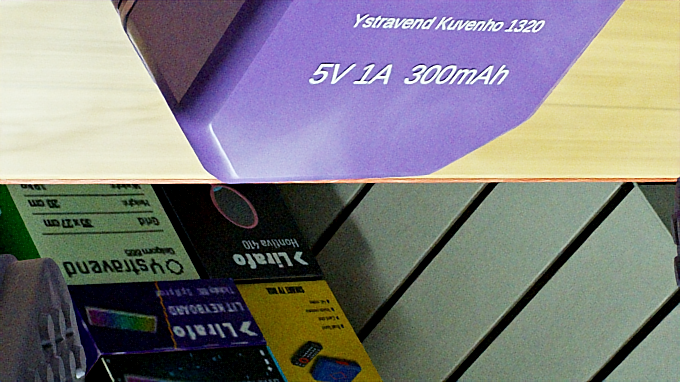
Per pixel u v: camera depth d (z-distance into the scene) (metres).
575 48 0.244
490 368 1.721
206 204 1.716
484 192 1.743
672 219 0.166
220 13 0.213
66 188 1.639
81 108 0.261
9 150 0.261
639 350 1.600
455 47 0.231
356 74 0.225
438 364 1.767
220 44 0.213
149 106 0.268
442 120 0.243
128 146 0.273
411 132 0.242
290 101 0.224
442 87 0.237
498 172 0.329
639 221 1.600
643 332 1.613
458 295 1.749
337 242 1.863
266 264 1.705
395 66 0.228
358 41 0.220
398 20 0.220
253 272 1.688
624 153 0.346
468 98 0.241
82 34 0.248
